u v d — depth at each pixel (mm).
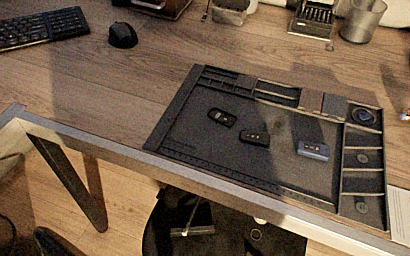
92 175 1472
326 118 652
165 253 764
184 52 813
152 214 828
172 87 720
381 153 600
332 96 683
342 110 655
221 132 626
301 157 589
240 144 606
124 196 1401
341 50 830
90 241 1267
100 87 713
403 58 810
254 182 550
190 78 738
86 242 1264
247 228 812
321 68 778
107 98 690
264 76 753
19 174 1470
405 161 593
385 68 781
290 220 522
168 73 754
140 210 1358
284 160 583
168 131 622
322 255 1249
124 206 1369
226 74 751
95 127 632
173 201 854
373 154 598
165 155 585
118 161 618
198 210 841
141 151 594
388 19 889
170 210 837
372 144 614
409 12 857
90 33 860
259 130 632
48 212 1346
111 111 663
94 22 898
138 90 710
